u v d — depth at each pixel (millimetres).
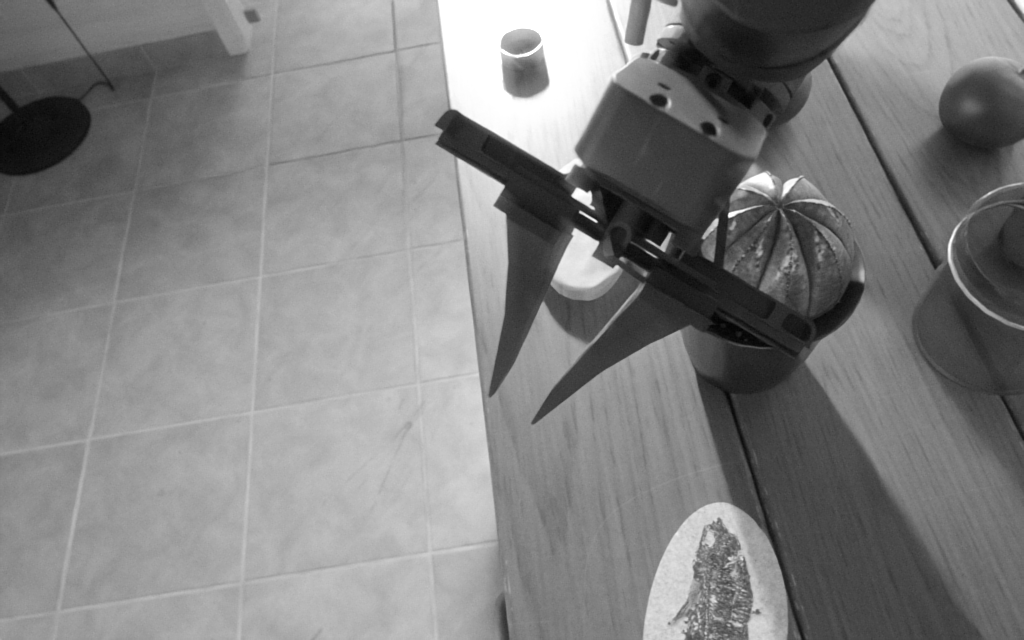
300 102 1977
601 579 437
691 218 222
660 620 413
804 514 441
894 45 621
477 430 1439
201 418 1531
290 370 1561
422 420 1467
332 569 1341
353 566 1339
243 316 1647
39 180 1954
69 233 1843
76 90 2123
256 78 2052
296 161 1871
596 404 493
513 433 490
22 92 2133
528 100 643
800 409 473
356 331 1589
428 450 1431
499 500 469
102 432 1544
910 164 558
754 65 260
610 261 305
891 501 438
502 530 459
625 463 470
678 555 429
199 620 1324
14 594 1392
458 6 719
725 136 217
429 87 1942
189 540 1401
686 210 220
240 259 1731
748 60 255
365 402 1501
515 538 455
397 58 2018
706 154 211
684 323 288
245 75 2061
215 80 2067
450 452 1423
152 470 1485
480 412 1457
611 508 457
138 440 1524
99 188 1910
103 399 1584
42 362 1654
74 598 1373
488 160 319
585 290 527
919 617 406
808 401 475
